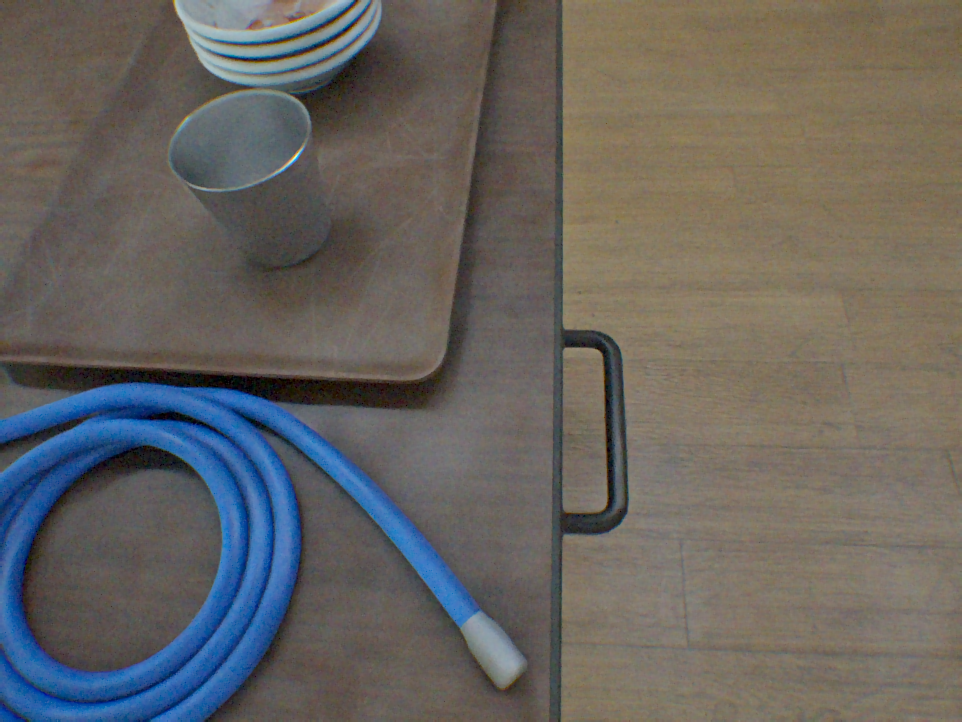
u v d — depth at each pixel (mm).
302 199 344
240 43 395
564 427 1099
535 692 265
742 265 1232
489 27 454
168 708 266
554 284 364
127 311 374
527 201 396
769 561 966
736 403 1095
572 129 1448
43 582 303
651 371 1138
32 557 310
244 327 362
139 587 299
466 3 495
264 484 313
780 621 924
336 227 393
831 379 1103
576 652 927
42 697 269
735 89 1471
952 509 980
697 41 1566
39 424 333
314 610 288
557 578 287
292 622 286
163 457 331
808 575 951
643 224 1299
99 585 300
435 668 272
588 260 1266
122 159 440
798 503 1005
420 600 286
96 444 318
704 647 916
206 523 311
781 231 1264
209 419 321
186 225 404
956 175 1300
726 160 1367
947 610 911
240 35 383
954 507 981
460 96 442
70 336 369
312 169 343
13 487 308
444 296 347
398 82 455
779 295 1193
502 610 282
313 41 394
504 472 312
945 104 1401
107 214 415
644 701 889
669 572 970
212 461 309
